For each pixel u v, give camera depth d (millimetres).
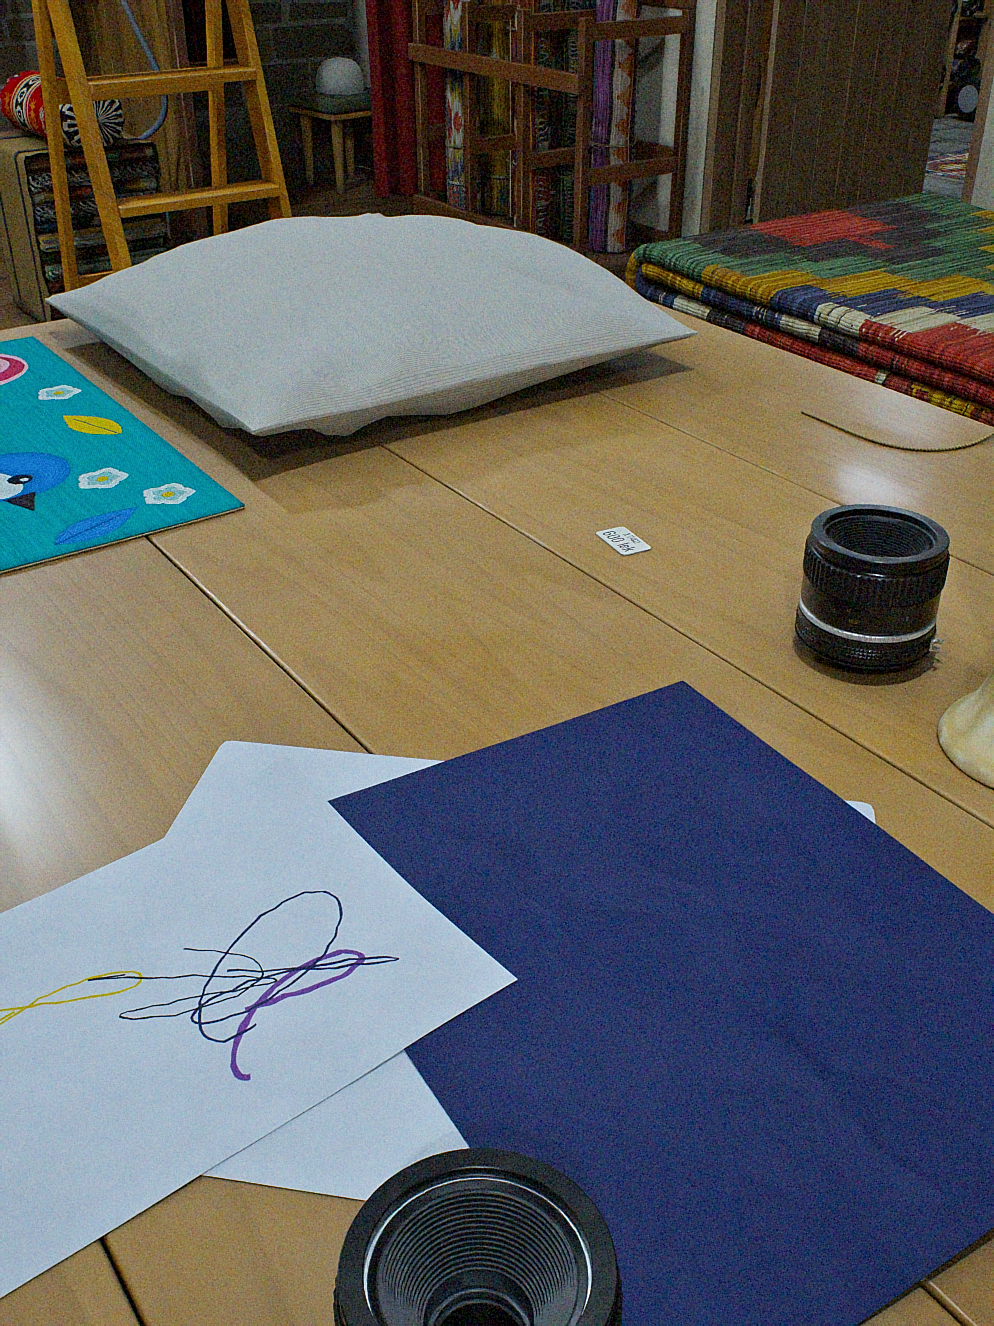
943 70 6372
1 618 673
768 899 488
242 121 5161
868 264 1302
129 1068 421
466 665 633
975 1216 372
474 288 908
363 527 763
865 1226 372
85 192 3438
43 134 3442
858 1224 373
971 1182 384
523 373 901
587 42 3569
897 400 939
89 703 605
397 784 550
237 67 2923
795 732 584
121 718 595
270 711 599
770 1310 351
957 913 483
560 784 550
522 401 939
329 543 745
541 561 726
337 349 845
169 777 556
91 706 603
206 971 456
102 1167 390
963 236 1396
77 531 751
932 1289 358
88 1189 383
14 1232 372
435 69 4442
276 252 946
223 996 446
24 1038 432
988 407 1069
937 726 587
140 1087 415
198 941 468
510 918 480
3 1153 394
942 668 629
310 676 625
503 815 532
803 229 1413
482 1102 409
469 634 658
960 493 802
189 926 475
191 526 765
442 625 666
